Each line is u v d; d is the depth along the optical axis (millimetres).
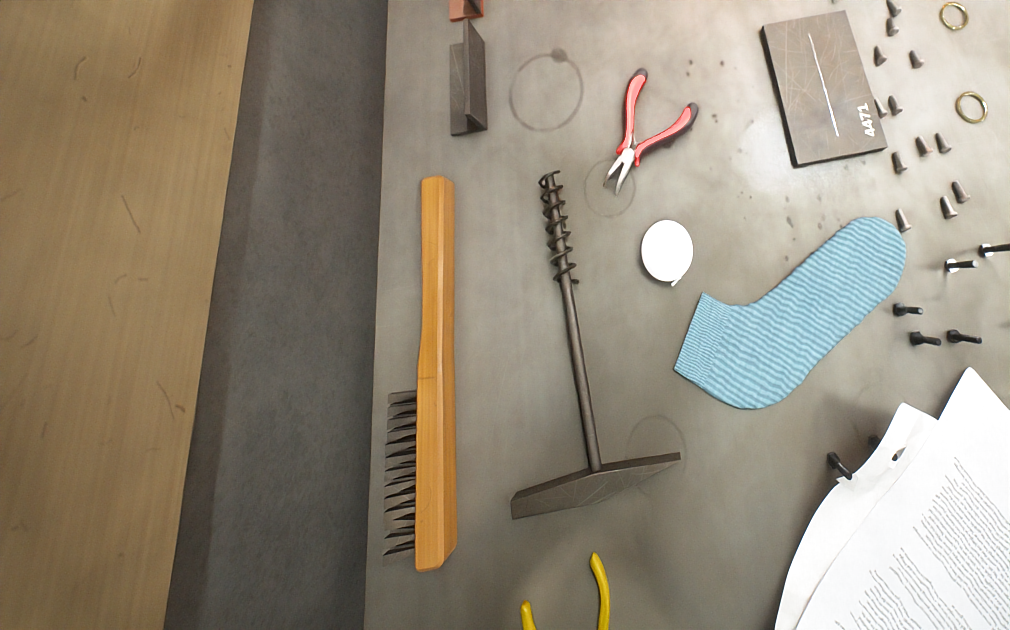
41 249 207
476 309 364
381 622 306
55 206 214
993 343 348
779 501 321
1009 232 372
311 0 437
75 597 202
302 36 418
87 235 225
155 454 241
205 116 295
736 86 417
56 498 201
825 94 402
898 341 350
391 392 348
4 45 205
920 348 348
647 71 424
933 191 384
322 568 357
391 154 405
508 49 434
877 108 402
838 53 413
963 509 315
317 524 358
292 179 382
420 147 407
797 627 291
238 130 337
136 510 229
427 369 328
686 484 325
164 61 274
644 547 315
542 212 386
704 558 312
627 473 314
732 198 386
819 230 376
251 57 358
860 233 369
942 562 306
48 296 208
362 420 425
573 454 332
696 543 315
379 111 526
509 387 347
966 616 298
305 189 395
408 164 402
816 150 387
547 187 374
